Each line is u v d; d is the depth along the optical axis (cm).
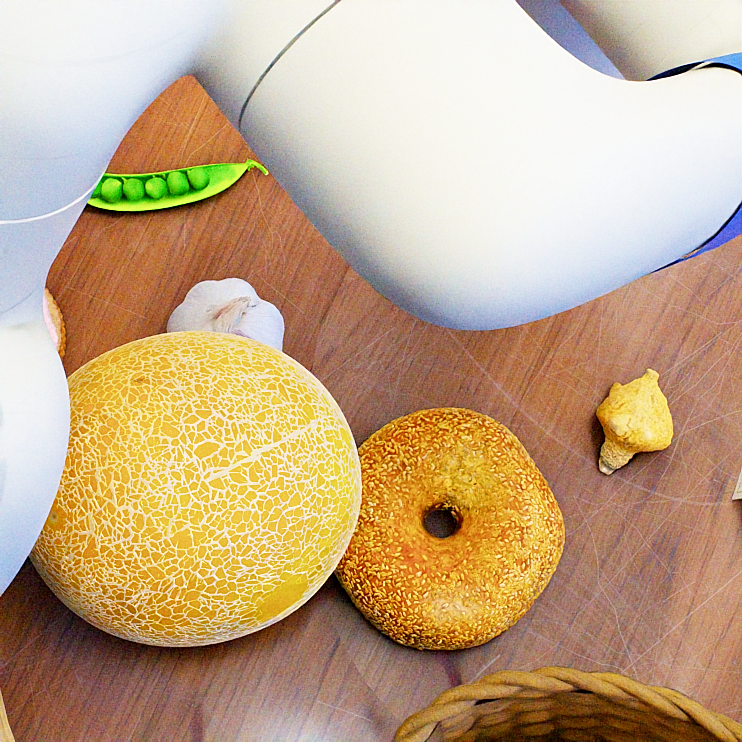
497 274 52.3
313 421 81.7
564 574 91.1
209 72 54.5
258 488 78.8
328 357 93.2
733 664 90.3
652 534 91.6
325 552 82.4
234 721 89.2
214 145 95.5
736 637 90.6
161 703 89.3
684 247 59.7
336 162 52.6
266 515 79.0
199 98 96.0
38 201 52.1
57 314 92.5
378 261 53.3
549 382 93.2
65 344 93.0
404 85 51.6
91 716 89.1
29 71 48.3
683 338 93.8
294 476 80.0
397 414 92.6
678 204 56.1
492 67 52.0
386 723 89.3
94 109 49.9
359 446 92.2
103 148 51.7
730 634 90.6
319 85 52.3
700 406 93.1
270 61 52.8
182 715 89.2
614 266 55.4
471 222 51.6
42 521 60.8
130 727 89.0
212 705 89.3
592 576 91.1
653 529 91.7
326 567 83.2
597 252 53.9
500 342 93.5
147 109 95.8
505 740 87.3
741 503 92.0
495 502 87.5
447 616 86.4
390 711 89.5
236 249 94.3
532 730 86.8
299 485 80.1
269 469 79.2
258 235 94.5
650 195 54.5
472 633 87.0
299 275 94.1
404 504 88.1
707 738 83.3
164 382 79.4
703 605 90.9
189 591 78.7
